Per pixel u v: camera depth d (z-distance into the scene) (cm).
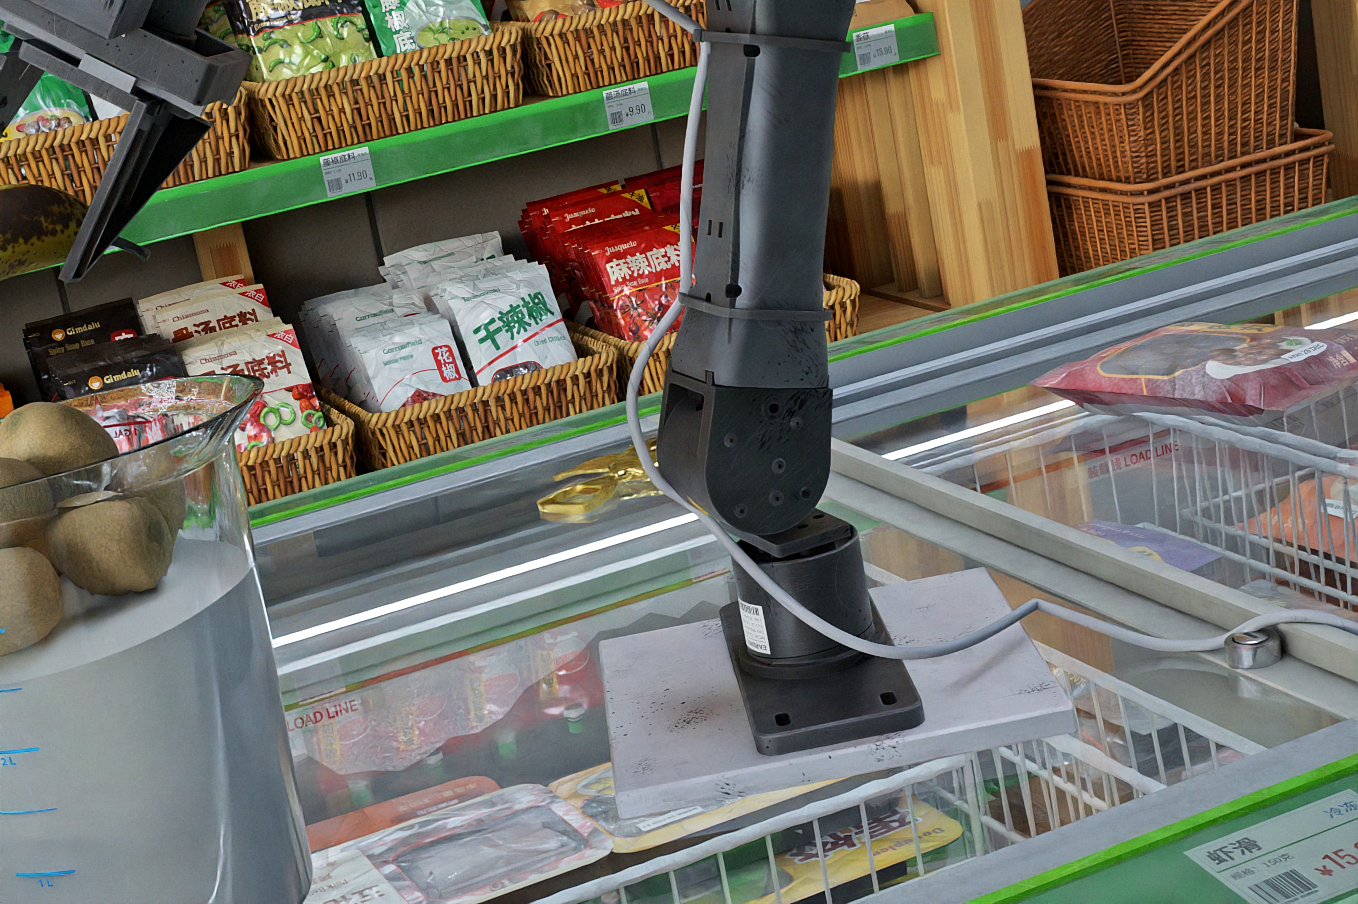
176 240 309.8
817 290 110.2
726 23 109.0
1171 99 292.0
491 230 326.3
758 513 110.7
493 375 287.1
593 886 132.3
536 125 277.8
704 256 111.4
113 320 296.2
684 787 106.6
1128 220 295.7
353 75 268.3
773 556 113.6
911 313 317.0
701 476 109.7
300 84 266.1
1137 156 293.6
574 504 154.1
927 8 296.5
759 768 106.6
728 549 112.2
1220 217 297.3
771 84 107.5
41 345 293.6
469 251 305.1
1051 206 311.1
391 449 278.4
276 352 281.7
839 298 296.8
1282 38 297.0
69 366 277.0
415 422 278.4
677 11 110.3
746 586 113.6
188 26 99.3
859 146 332.4
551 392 285.1
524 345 288.8
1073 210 306.3
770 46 107.1
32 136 256.1
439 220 323.2
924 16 295.0
